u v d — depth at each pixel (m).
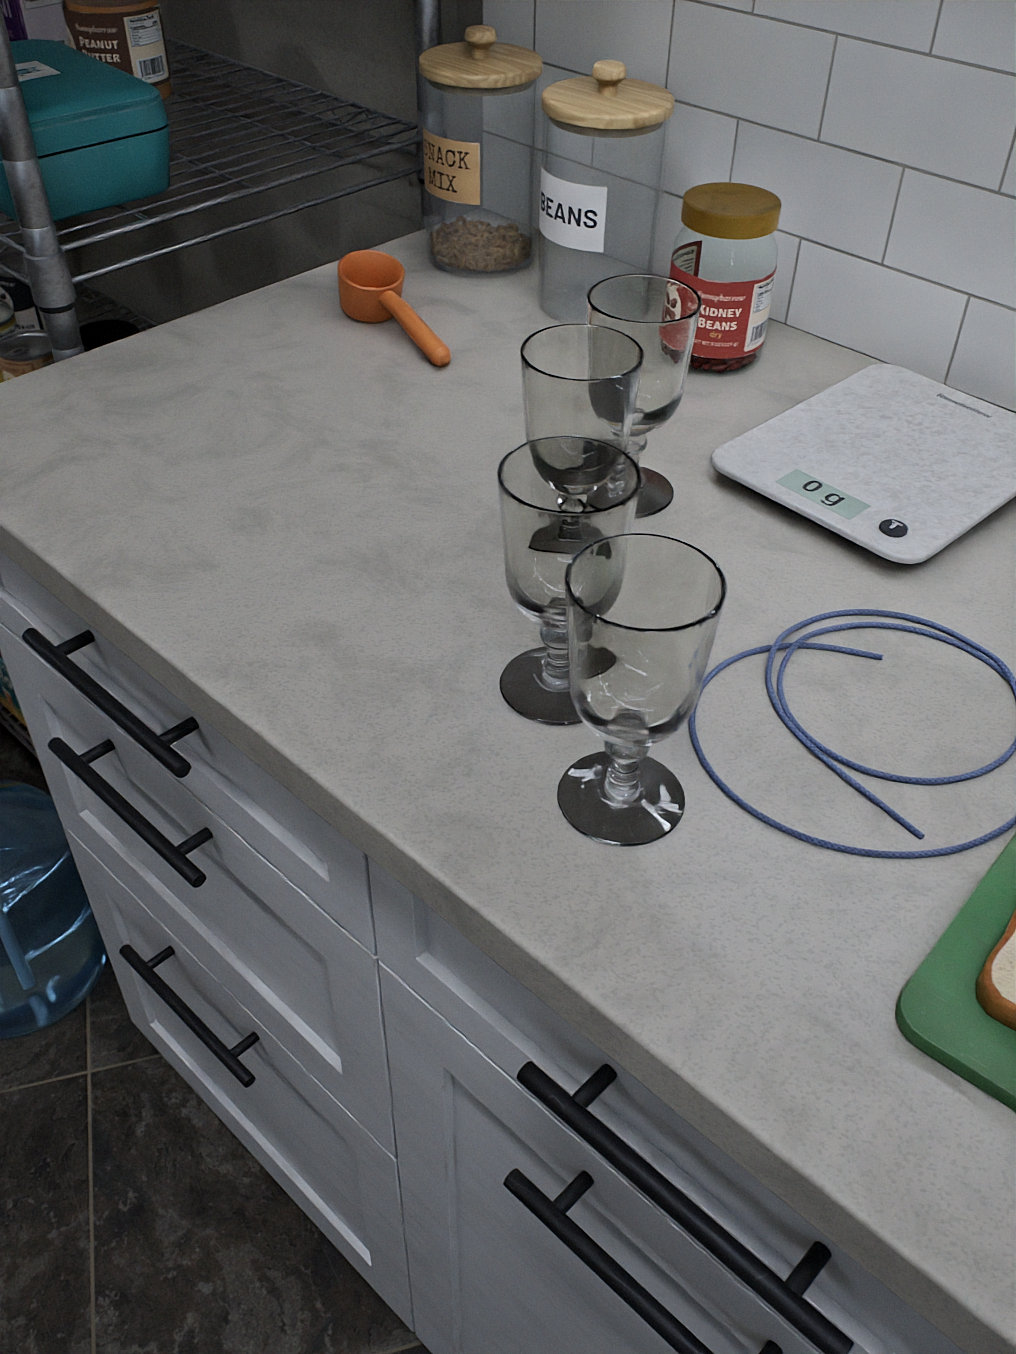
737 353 0.929
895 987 0.526
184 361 0.948
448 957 0.687
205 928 1.017
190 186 1.571
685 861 0.577
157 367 0.940
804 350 0.982
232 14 1.345
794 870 0.574
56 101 0.942
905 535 0.754
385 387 0.922
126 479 0.819
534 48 1.062
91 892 1.232
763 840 0.588
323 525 0.782
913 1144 0.472
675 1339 0.609
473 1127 0.793
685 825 0.594
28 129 0.872
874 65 0.859
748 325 0.916
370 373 0.939
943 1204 0.454
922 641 0.705
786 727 0.648
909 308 0.930
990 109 0.818
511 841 0.584
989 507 0.780
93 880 1.199
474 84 0.963
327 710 0.651
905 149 0.872
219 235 1.040
